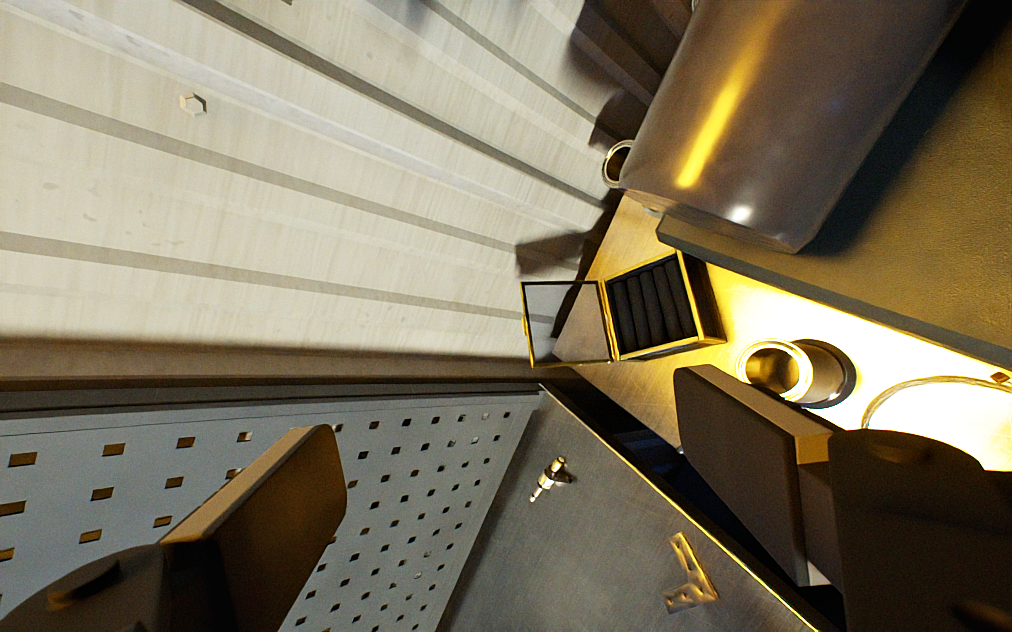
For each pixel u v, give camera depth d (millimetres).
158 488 356
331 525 90
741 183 228
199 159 325
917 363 359
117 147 299
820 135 221
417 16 365
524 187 487
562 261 606
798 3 213
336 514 93
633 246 551
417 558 606
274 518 72
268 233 375
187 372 371
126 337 352
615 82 526
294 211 373
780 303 428
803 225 239
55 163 290
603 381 561
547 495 608
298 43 333
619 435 971
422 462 526
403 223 435
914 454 50
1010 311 241
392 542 558
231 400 365
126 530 357
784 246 259
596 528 546
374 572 660
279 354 426
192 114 316
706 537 454
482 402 543
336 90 342
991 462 330
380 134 373
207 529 60
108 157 299
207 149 329
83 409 310
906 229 271
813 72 214
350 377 462
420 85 395
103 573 51
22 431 292
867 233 283
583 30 462
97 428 314
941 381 347
